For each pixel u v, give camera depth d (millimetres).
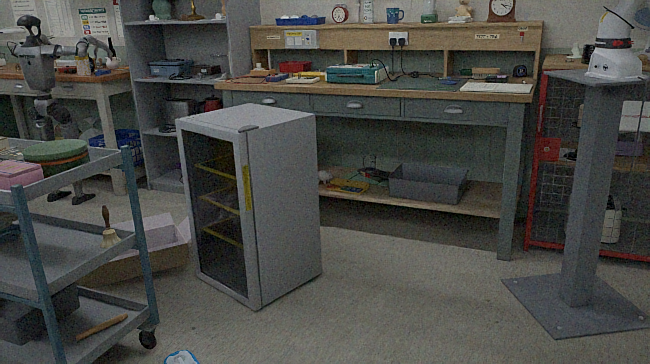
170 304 2475
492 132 3164
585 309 2292
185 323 2324
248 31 3432
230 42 3260
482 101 2534
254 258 2298
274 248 2378
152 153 3955
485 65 3054
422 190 2937
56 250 1949
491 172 3247
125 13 3565
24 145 2095
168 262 2798
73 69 3774
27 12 4440
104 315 2109
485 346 2099
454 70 3136
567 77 1993
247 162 2153
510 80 2804
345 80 2887
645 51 2507
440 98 2580
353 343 2148
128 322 1997
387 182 3258
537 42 2724
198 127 2275
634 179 2925
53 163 1694
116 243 1907
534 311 2291
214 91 3902
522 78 2852
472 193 3039
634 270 2613
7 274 1787
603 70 1948
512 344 2105
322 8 3353
